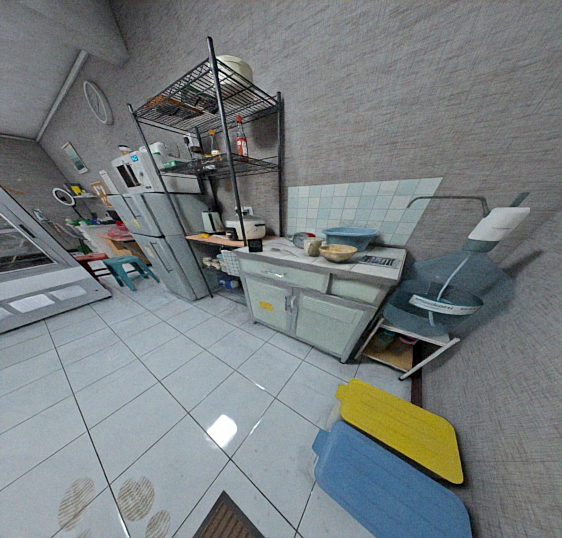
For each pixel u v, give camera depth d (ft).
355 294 2.181
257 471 1.995
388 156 2.300
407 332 2.334
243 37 2.365
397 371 3.150
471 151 1.918
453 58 1.653
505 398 1.394
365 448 1.352
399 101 1.979
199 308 5.164
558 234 1.688
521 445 1.147
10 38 3.664
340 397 1.719
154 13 2.761
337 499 1.126
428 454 1.315
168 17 2.692
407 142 2.134
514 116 1.663
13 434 2.353
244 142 2.506
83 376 3.144
